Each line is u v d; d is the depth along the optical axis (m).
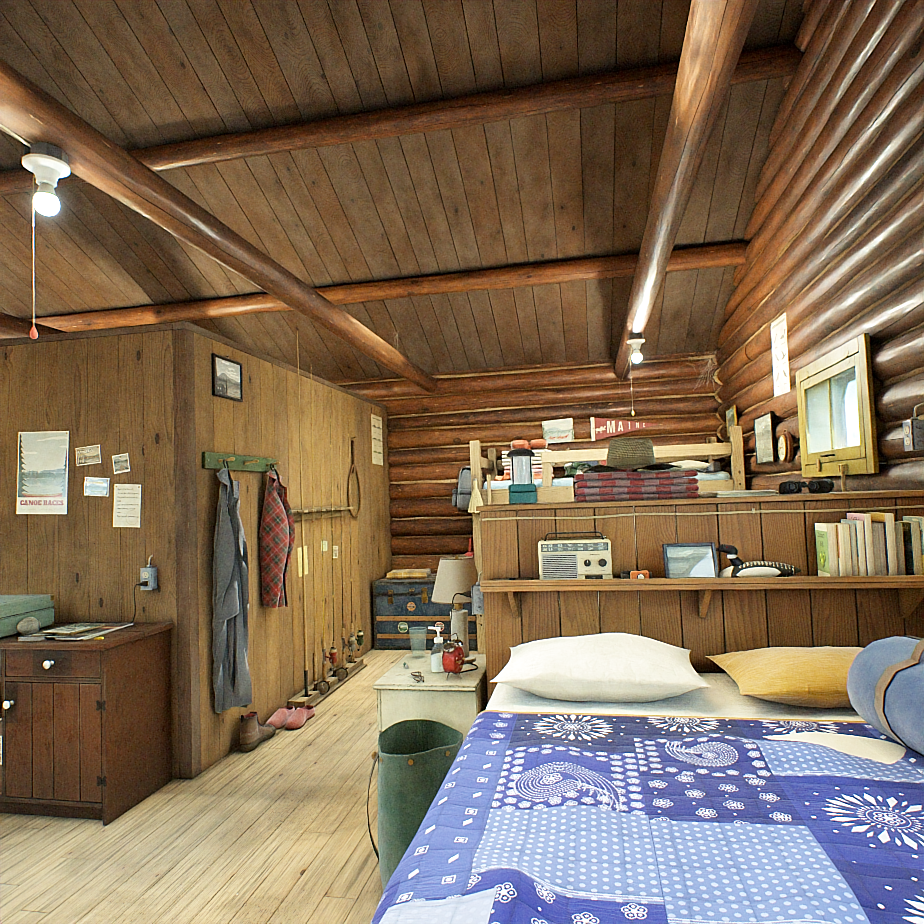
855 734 1.538
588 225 4.500
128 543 3.140
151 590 3.104
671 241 2.639
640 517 2.247
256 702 3.616
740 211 4.333
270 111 3.846
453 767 1.442
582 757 1.432
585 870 1.018
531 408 5.989
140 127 3.983
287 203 4.453
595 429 5.833
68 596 3.194
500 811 1.226
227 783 2.964
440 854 1.075
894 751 1.428
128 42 3.523
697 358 5.728
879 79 2.502
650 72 3.440
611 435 5.803
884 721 1.385
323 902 2.057
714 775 1.334
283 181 4.291
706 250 4.551
